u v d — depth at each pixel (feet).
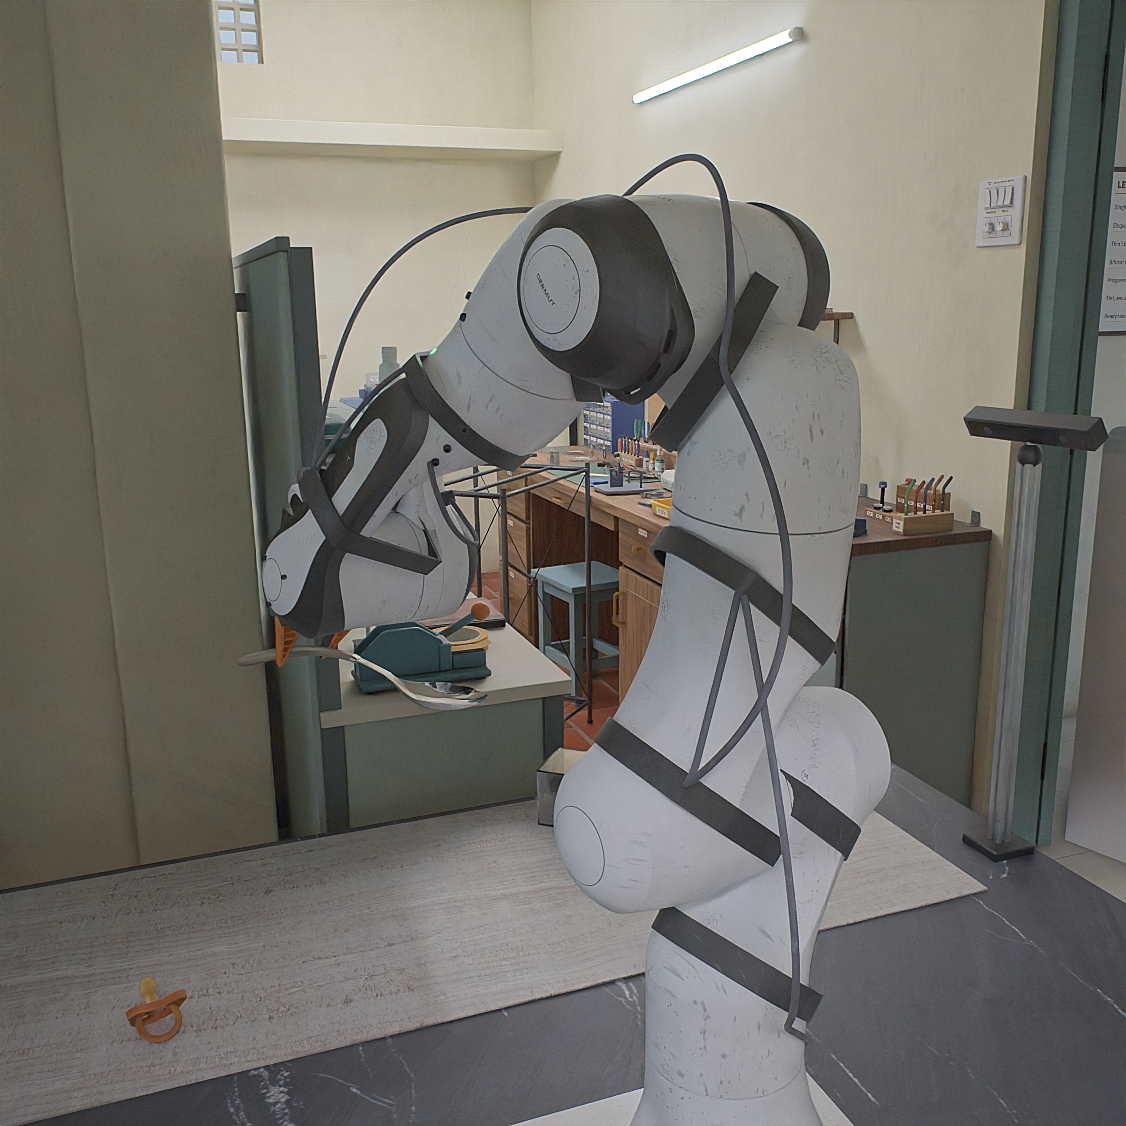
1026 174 8.432
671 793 2.095
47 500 5.748
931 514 8.989
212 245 5.632
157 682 5.992
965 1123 3.002
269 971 3.712
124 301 5.544
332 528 2.771
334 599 2.902
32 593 5.816
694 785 2.095
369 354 18.238
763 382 1.995
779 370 1.990
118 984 3.652
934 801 4.908
